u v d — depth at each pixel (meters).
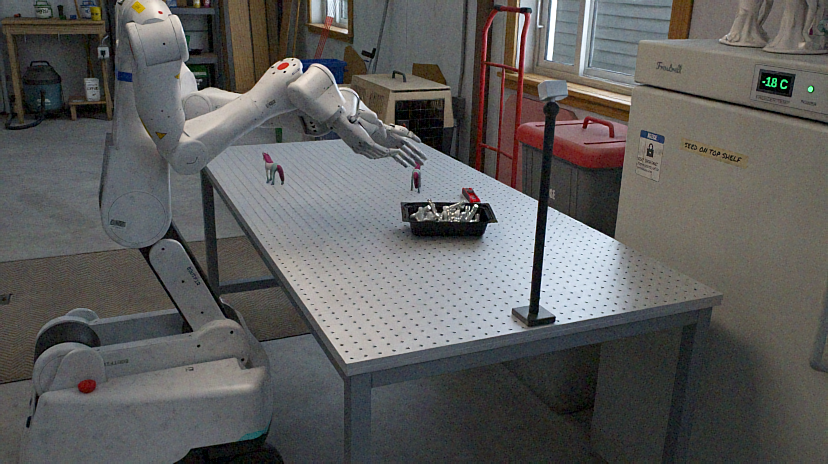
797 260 1.446
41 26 6.382
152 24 1.486
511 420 2.377
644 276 1.608
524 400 2.491
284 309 3.089
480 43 3.866
